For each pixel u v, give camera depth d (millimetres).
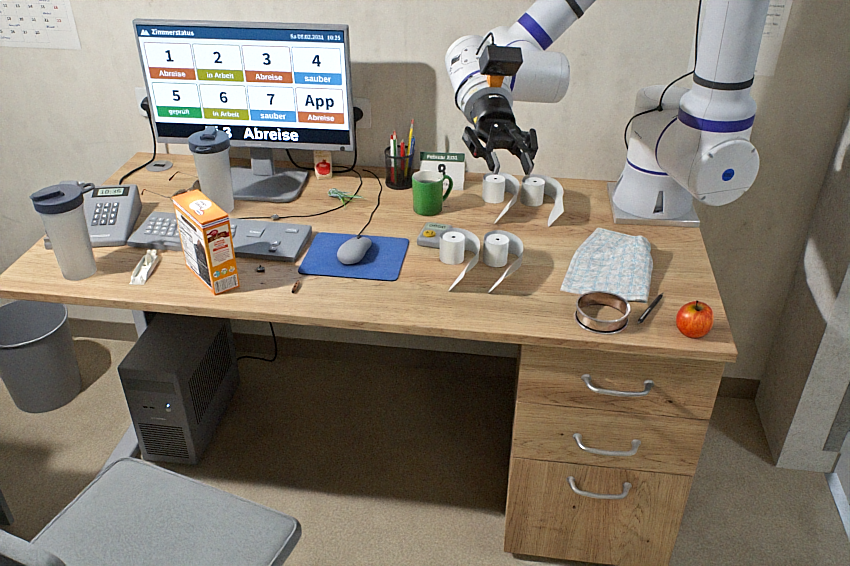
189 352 2123
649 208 1913
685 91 1865
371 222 1948
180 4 2054
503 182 2008
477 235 1892
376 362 2636
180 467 2251
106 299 1668
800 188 2082
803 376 2090
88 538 1468
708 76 1595
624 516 1831
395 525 2075
